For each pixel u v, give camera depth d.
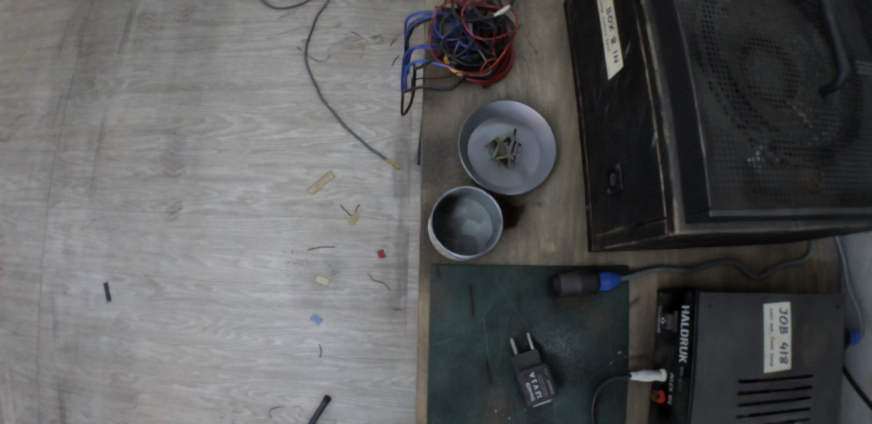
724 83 0.348
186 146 1.339
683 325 0.444
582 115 0.529
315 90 1.382
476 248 0.514
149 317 1.248
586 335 0.501
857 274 0.502
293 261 1.294
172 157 1.332
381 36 1.420
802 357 0.423
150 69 1.378
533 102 0.549
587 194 0.518
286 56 1.399
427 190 0.526
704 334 0.425
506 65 0.556
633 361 0.500
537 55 0.560
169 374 1.222
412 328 1.275
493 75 0.544
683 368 0.431
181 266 1.278
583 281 0.483
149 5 1.419
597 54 0.474
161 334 1.241
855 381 0.481
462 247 0.513
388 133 1.367
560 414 0.485
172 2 1.423
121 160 1.324
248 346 1.248
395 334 1.271
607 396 0.490
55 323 1.227
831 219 0.341
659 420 0.458
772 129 0.347
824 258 0.530
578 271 0.492
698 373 0.418
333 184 1.335
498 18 0.530
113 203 1.300
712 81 0.320
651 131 0.370
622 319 0.506
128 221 1.293
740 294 0.433
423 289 0.507
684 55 0.324
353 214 1.321
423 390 0.488
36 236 1.270
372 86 1.390
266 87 1.379
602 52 0.461
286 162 1.341
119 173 1.317
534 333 0.500
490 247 0.465
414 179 1.346
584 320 0.504
